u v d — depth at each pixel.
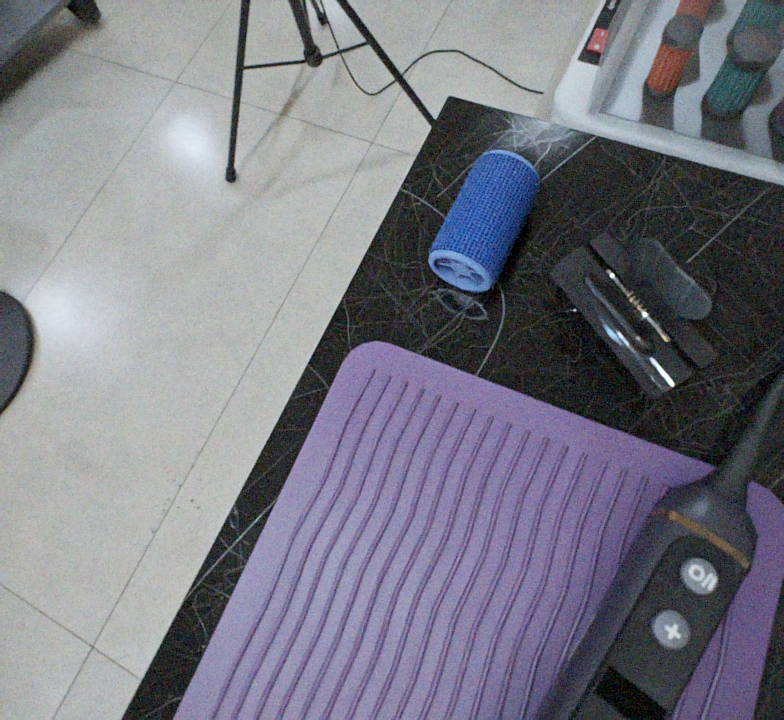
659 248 0.231
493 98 1.309
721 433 0.244
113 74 1.504
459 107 0.323
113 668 0.993
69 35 1.580
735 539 0.198
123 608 1.026
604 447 0.246
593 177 0.296
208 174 1.344
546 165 0.302
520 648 0.224
